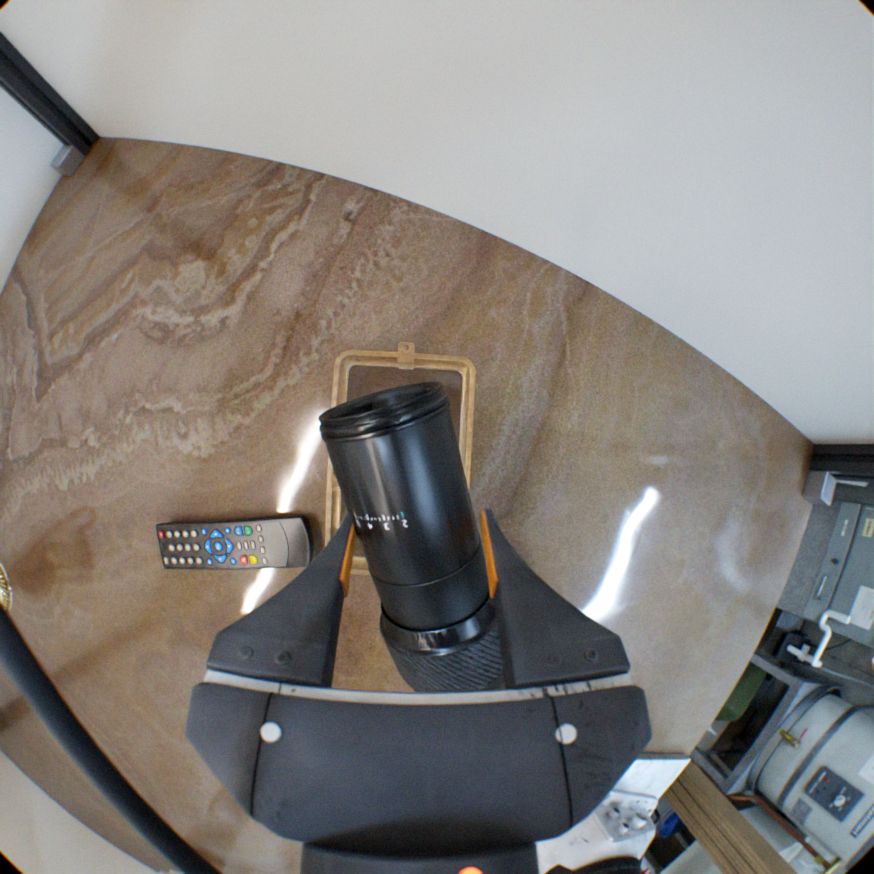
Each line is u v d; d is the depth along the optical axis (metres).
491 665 0.159
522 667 0.099
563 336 0.359
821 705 0.745
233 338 0.341
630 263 0.298
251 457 0.339
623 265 0.306
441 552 0.144
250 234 0.344
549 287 0.359
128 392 0.332
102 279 0.332
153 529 0.330
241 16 0.145
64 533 0.320
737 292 0.248
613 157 0.197
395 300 0.350
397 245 0.352
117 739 0.311
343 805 0.061
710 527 0.364
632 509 0.358
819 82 0.063
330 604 0.117
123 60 0.178
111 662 0.318
